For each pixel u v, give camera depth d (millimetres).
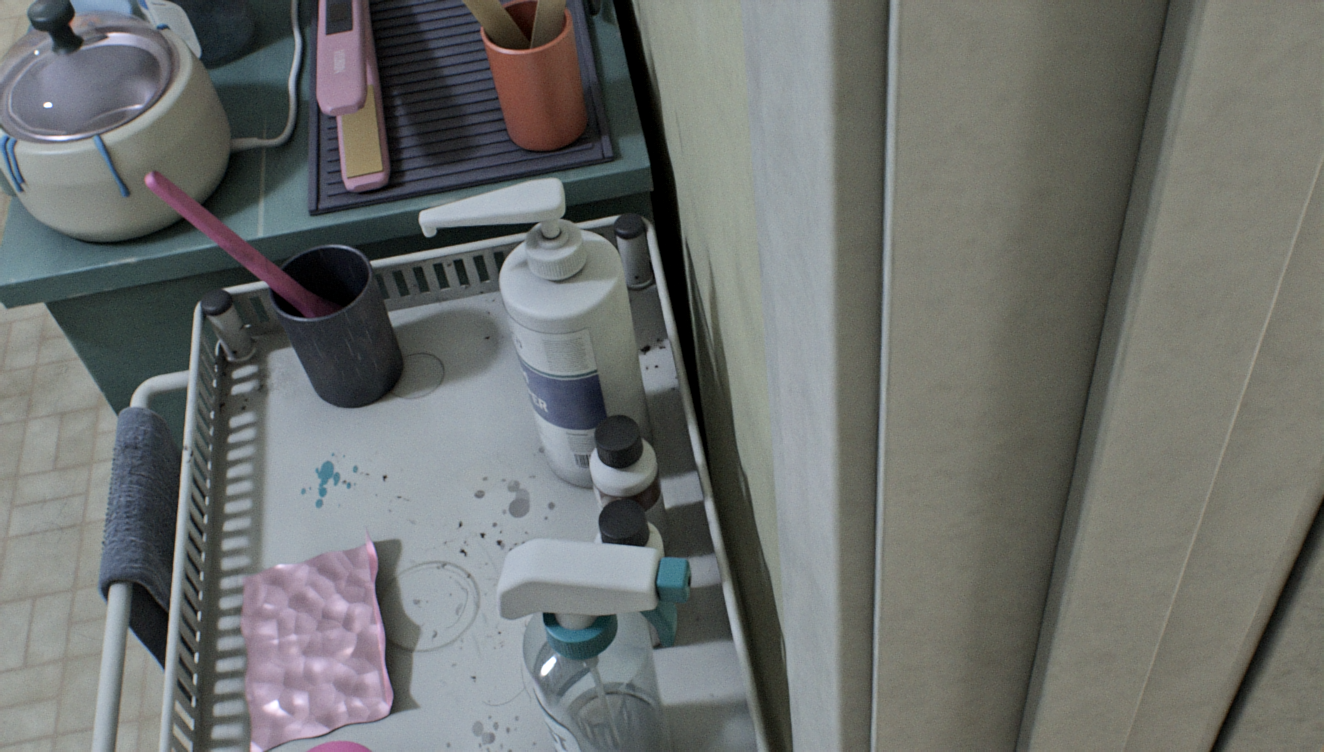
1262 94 253
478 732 766
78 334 996
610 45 1038
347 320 862
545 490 866
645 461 770
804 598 443
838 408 328
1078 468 347
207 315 922
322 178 966
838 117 262
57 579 1788
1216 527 387
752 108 321
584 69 1016
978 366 316
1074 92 260
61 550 1817
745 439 768
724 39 506
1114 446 330
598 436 756
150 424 871
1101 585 379
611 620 628
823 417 340
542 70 904
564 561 597
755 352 613
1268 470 370
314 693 789
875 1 243
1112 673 420
